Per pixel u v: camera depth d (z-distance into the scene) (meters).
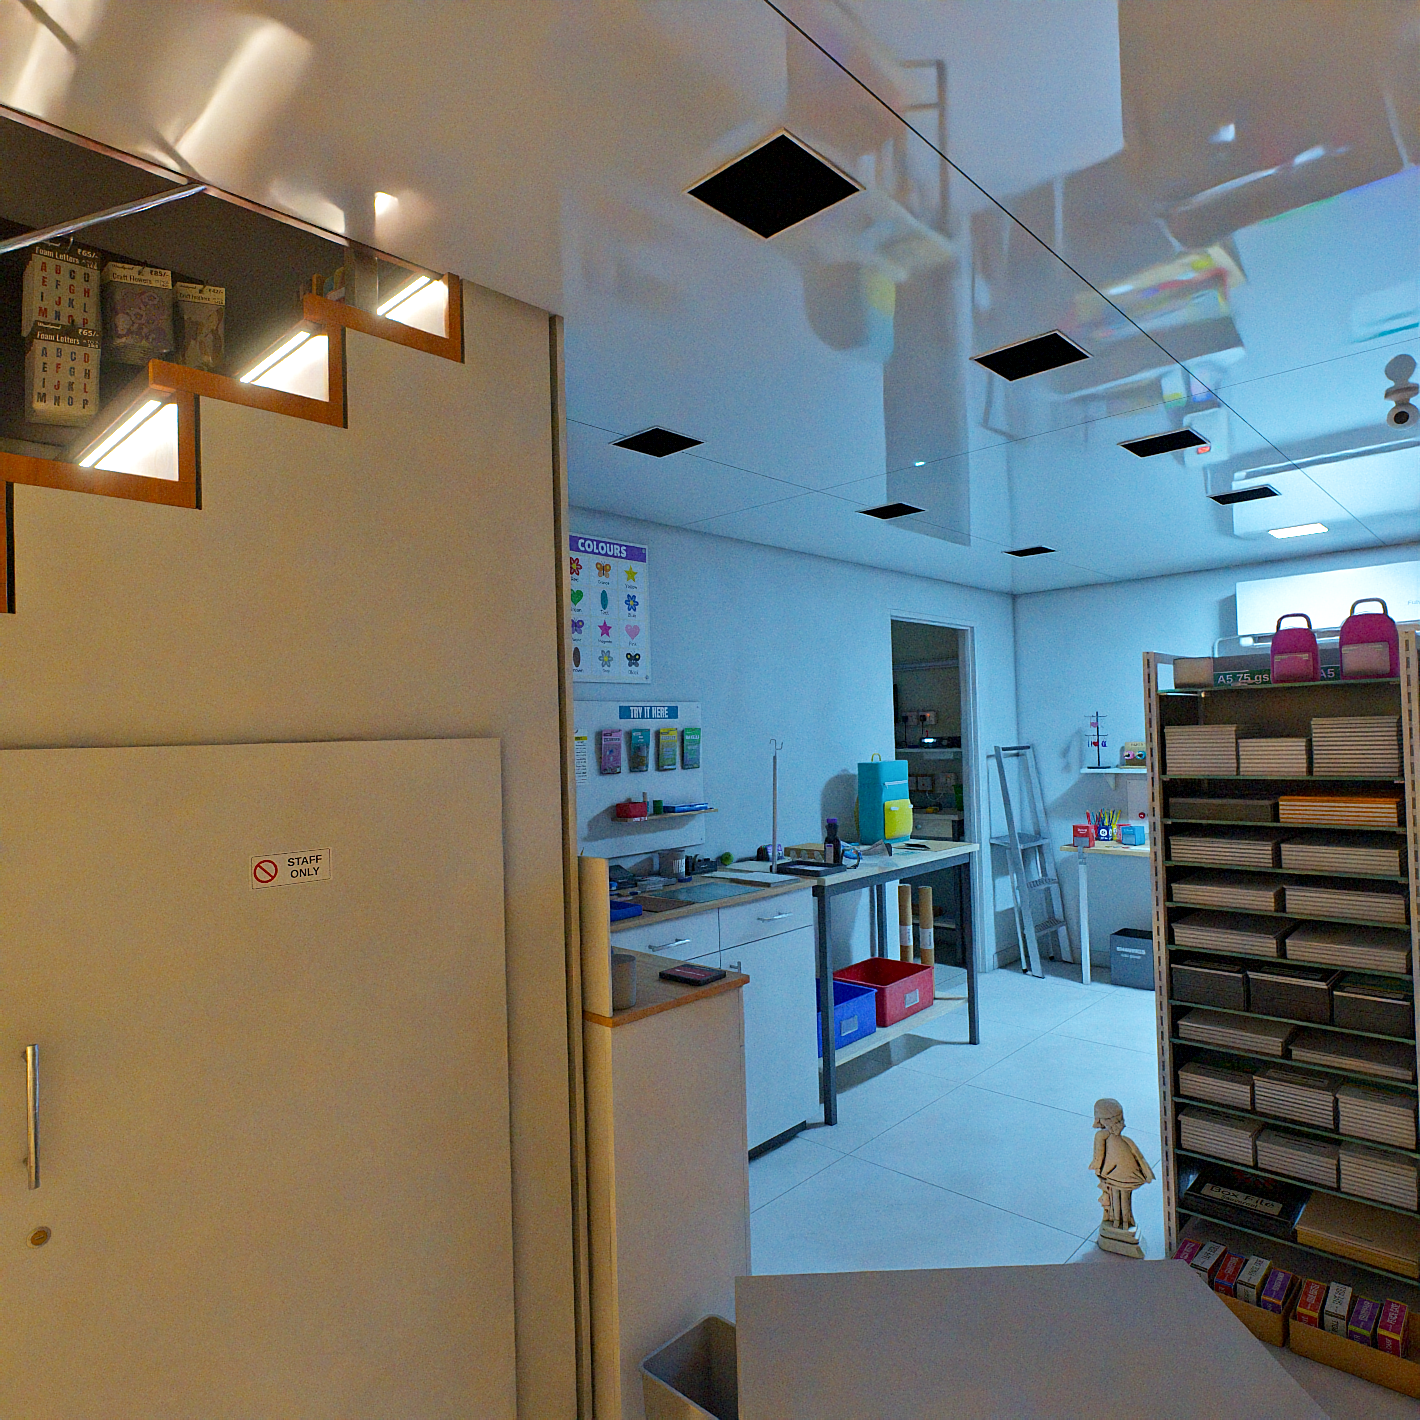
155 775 1.219
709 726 3.670
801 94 1.174
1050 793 5.555
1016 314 1.819
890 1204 2.742
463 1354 1.519
